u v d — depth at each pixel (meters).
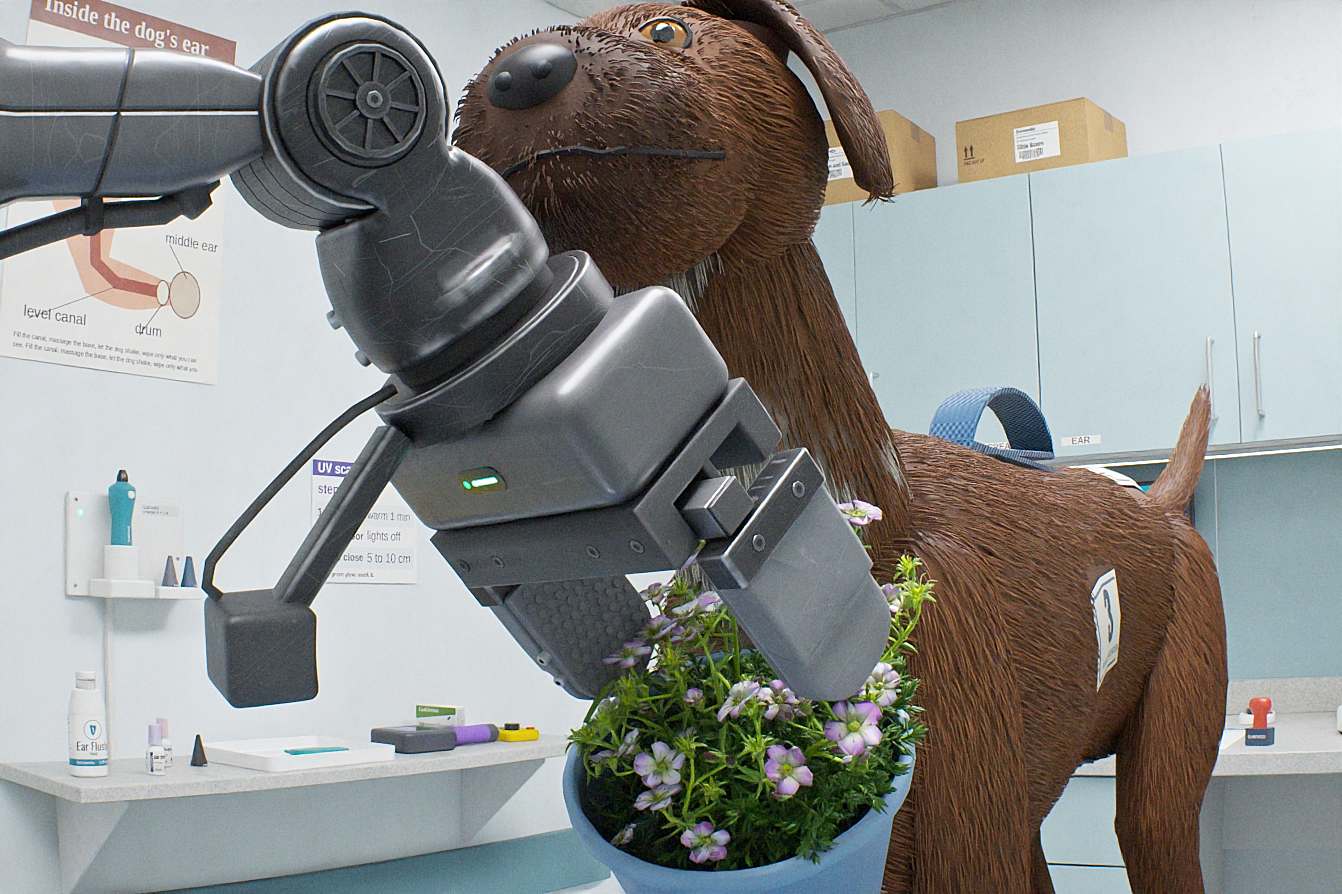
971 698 0.538
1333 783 2.583
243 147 0.344
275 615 0.344
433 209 0.362
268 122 0.342
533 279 0.376
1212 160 2.613
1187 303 2.618
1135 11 3.064
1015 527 0.621
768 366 0.517
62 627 1.966
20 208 1.971
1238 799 2.701
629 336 0.363
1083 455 2.718
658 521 0.358
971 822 0.535
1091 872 2.318
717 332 0.510
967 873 0.535
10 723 1.871
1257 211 2.550
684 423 0.368
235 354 2.279
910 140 3.175
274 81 0.343
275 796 2.241
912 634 0.537
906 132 3.160
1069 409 2.740
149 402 2.136
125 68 0.330
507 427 0.362
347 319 0.374
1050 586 0.622
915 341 2.957
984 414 2.847
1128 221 2.706
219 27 2.297
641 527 0.356
